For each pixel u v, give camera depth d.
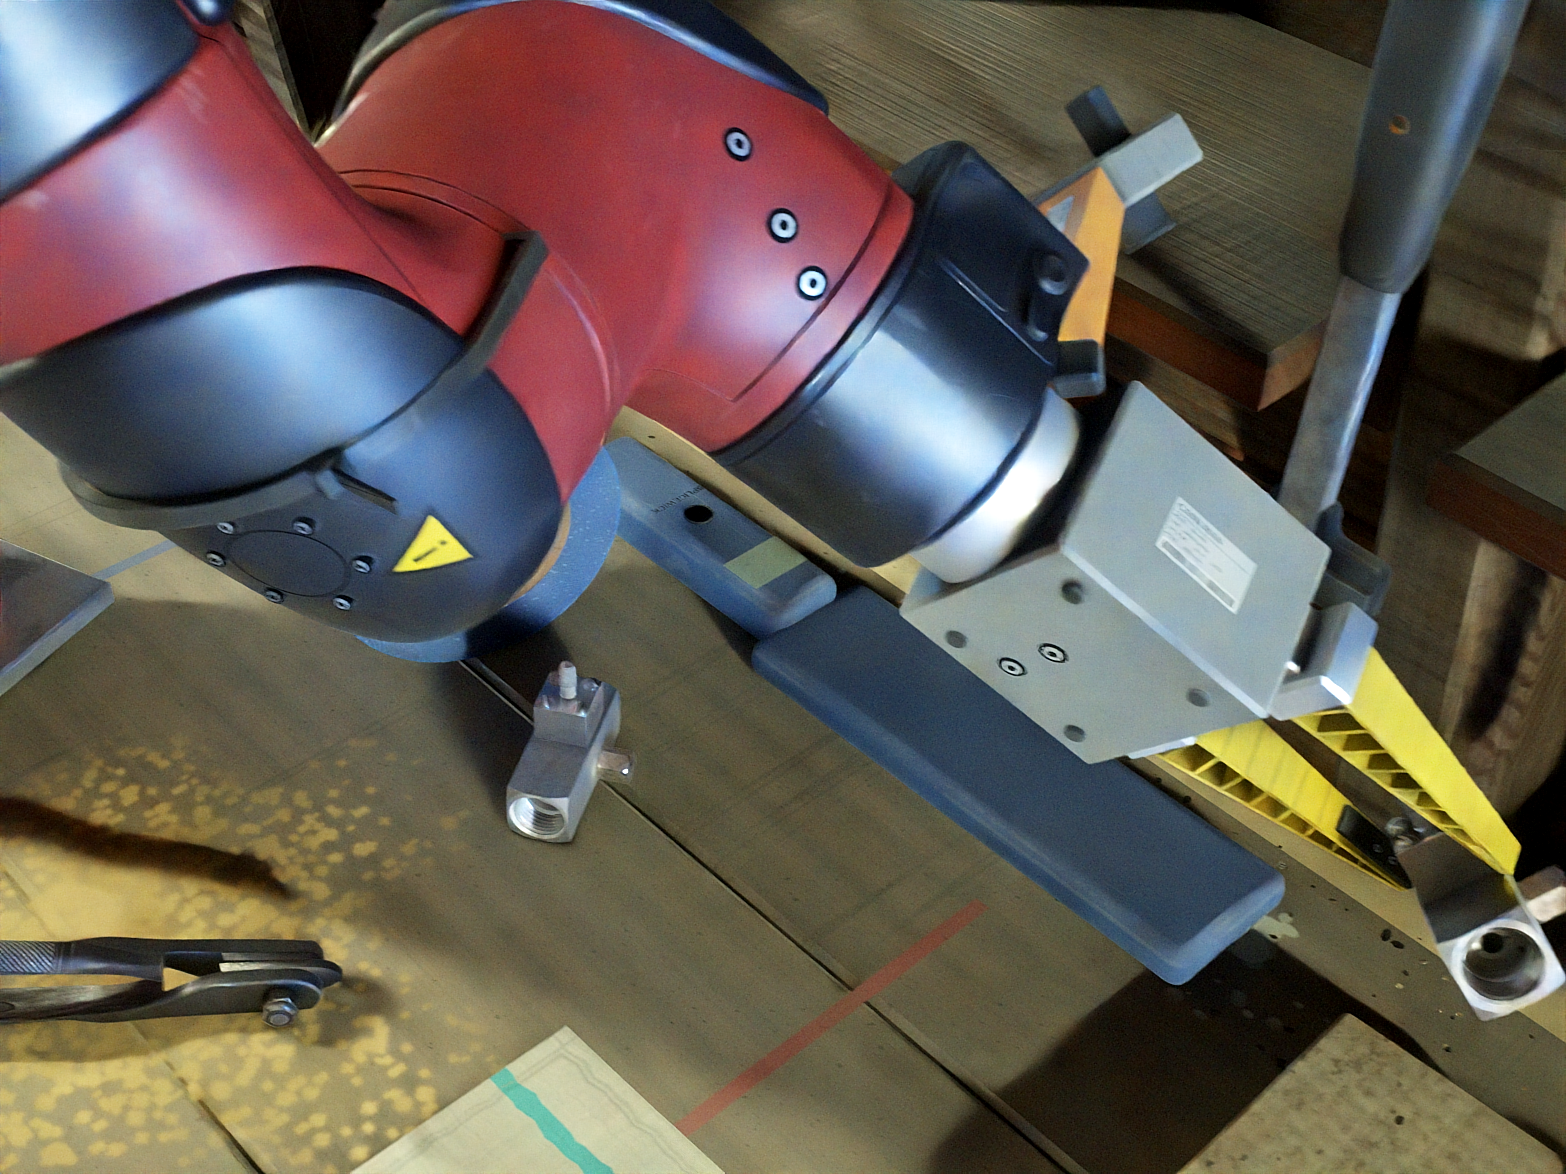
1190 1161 0.686
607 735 0.842
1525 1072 0.744
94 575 0.927
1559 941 1.018
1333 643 0.527
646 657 0.899
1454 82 0.524
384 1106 0.715
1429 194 0.545
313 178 0.353
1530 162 0.593
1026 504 0.511
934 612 0.547
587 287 0.413
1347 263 0.571
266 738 0.852
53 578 0.902
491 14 0.448
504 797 0.831
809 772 0.848
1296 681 0.529
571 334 0.406
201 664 0.885
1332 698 0.525
